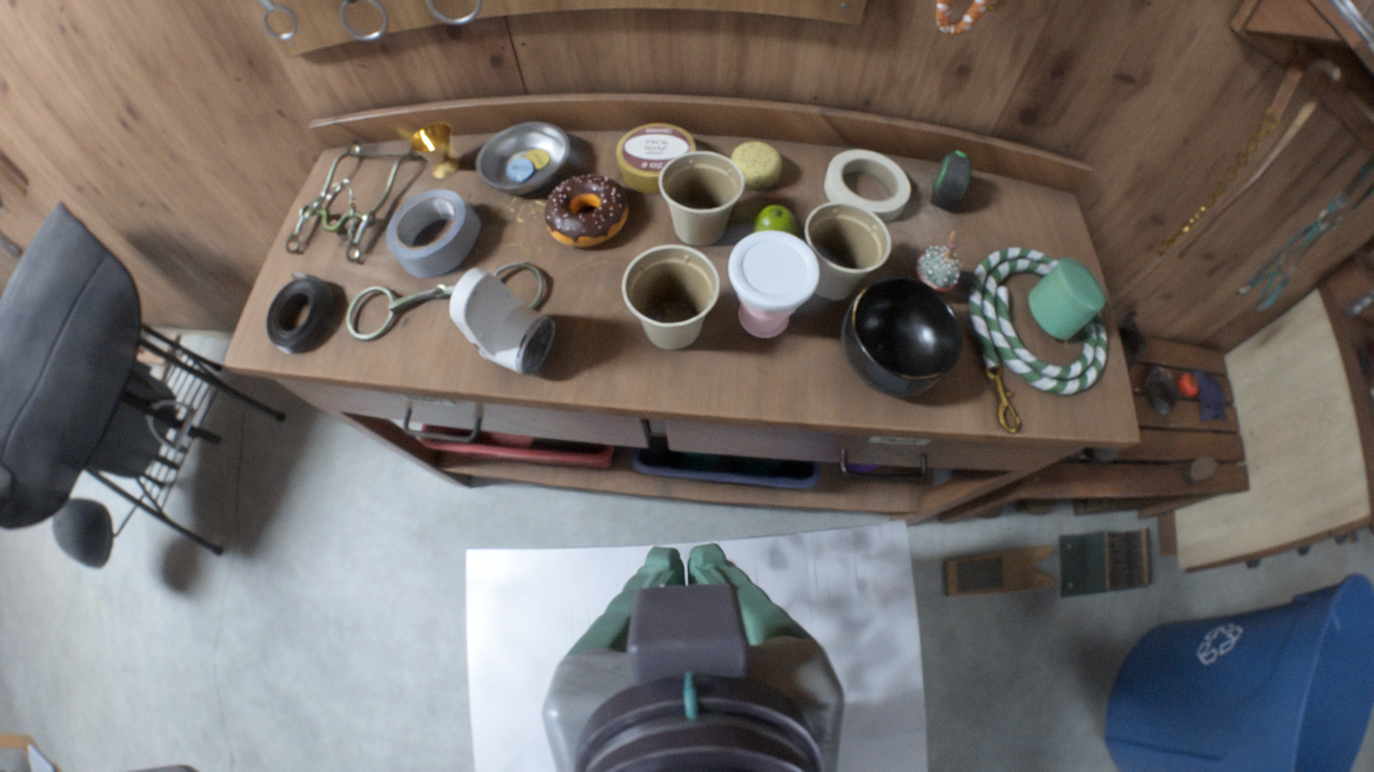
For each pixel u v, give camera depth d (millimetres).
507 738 527
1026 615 1232
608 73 662
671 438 680
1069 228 663
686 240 638
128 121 625
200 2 450
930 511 1120
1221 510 1013
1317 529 626
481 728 530
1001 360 580
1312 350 706
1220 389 967
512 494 1407
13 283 546
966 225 659
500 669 561
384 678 1195
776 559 612
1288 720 415
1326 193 463
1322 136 377
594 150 714
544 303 617
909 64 587
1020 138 654
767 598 216
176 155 749
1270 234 625
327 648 1217
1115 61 481
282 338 582
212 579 1271
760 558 613
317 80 643
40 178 688
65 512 805
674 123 707
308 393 688
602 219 614
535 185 656
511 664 564
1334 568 1087
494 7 542
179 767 239
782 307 501
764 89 667
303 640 1221
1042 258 622
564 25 589
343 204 698
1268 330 877
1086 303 516
